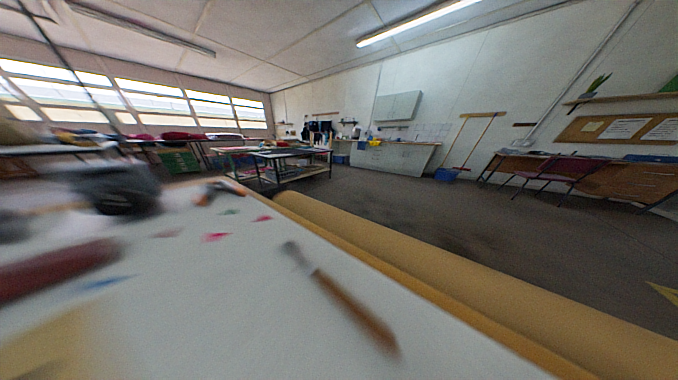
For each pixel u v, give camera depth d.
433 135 2.877
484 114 2.342
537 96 1.987
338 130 4.236
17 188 2.154
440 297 0.132
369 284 0.143
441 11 1.694
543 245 1.140
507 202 1.870
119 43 2.482
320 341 0.103
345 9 1.757
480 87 2.265
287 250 0.177
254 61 3.055
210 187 0.351
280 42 2.408
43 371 0.089
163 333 0.107
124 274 0.150
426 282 0.182
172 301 0.127
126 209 0.252
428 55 2.474
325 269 0.158
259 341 0.103
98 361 0.093
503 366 0.093
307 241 0.199
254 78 4.004
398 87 2.919
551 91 1.908
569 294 0.788
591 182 1.785
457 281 0.173
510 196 2.057
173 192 0.356
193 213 0.265
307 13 1.821
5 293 0.119
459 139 2.666
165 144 3.540
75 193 0.252
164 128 3.874
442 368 0.092
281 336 0.106
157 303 0.125
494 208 1.712
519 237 1.227
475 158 2.636
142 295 0.131
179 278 0.147
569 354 0.122
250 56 2.845
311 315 0.118
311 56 2.833
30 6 1.762
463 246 1.121
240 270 0.156
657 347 0.117
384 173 3.202
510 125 2.234
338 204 1.769
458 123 2.587
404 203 1.813
